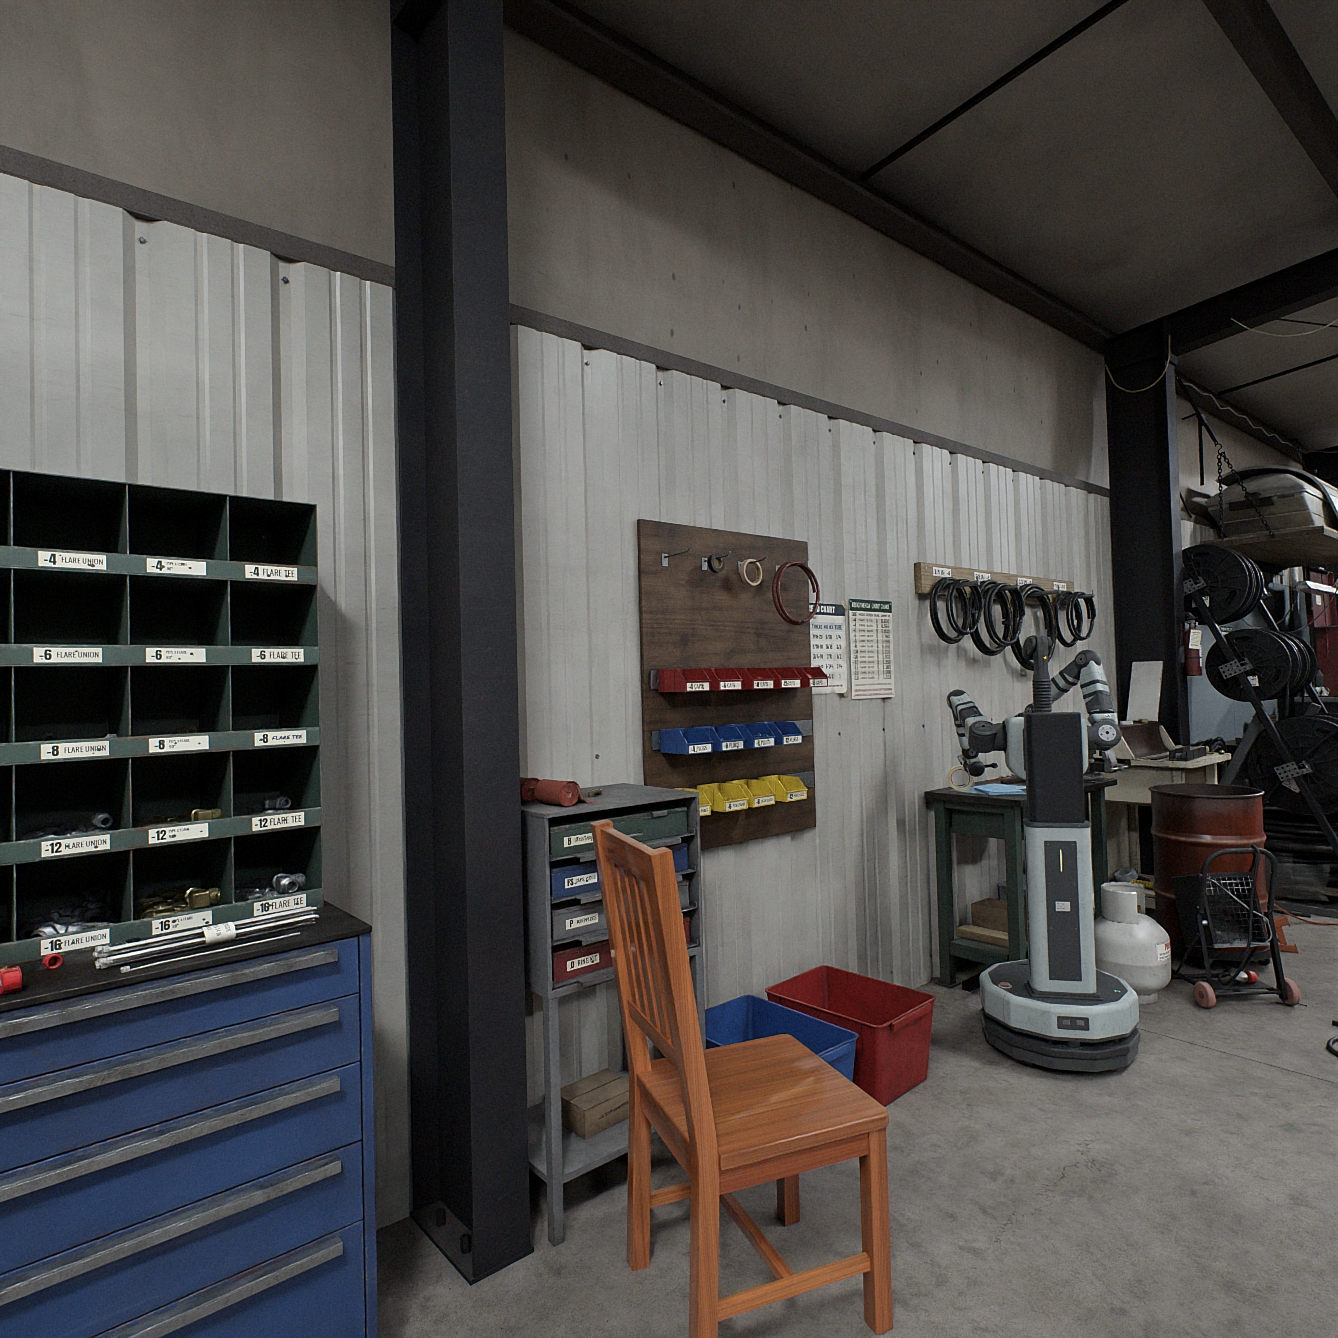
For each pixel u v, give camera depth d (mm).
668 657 2802
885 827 3626
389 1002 2173
